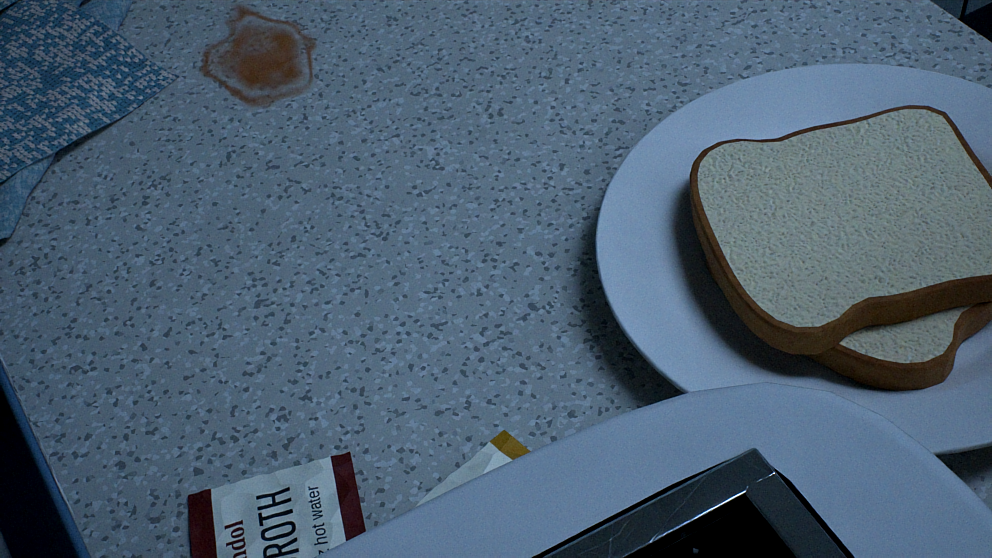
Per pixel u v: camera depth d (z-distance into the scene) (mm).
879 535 235
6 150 620
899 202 510
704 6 656
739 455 249
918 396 471
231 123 635
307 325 541
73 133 630
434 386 512
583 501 247
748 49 629
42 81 659
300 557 463
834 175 523
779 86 583
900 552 232
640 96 615
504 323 530
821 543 234
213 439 507
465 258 557
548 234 561
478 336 527
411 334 531
